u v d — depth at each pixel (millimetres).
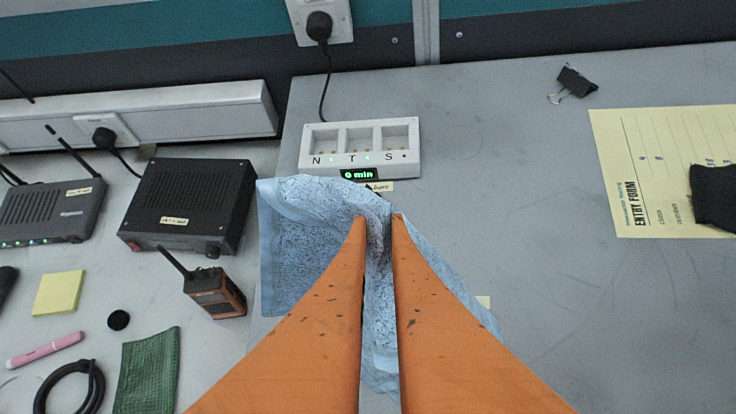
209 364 752
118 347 790
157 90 873
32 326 834
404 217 177
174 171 894
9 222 924
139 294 837
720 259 564
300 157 684
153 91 873
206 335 778
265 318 607
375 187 689
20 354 809
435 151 708
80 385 764
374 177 682
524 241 612
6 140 956
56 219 911
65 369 768
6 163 1063
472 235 627
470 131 719
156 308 818
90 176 1005
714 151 641
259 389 70
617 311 549
